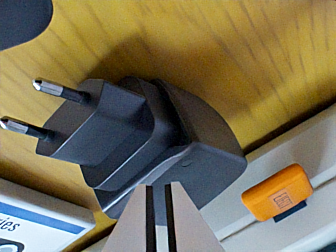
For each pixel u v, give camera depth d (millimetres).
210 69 198
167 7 165
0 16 99
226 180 189
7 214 203
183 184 179
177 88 188
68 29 157
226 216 236
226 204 239
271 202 208
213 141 173
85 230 237
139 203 139
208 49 188
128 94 161
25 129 155
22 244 225
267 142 259
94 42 165
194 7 170
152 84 183
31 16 102
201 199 193
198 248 118
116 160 169
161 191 177
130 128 165
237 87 213
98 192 182
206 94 209
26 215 208
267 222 227
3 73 161
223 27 182
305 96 239
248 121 237
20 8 100
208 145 168
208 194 192
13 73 163
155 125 162
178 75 193
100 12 157
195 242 120
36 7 101
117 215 179
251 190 204
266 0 180
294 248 219
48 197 217
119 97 158
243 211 234
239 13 180
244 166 186
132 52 175
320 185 226
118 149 170
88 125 156
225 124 192
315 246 226
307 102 244
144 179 172
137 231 126
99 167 174
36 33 106
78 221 228
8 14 100
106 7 156
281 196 207
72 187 225
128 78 175
